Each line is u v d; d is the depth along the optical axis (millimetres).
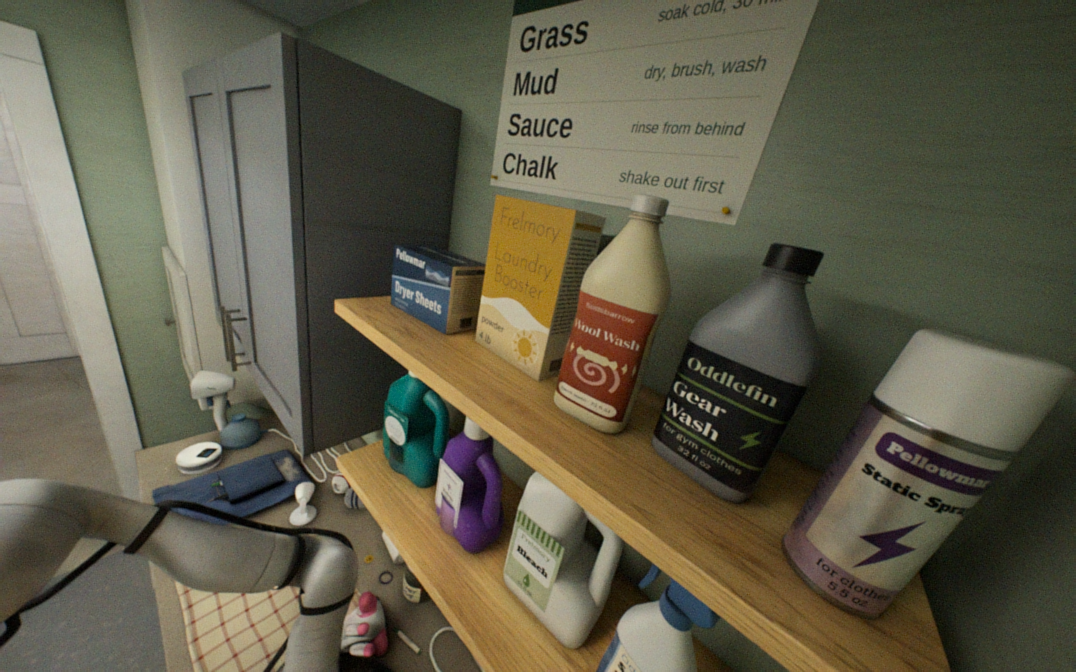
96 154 1162
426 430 728
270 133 574
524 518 497
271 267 688
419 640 831
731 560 263
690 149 444
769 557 273
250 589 443
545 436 361
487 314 531
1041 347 295
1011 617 236
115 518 382
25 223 2487
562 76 545
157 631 1419
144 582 1562
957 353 195
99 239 1233
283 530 512
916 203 328
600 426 384
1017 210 292
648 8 451
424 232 736
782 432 291
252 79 568
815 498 261
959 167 309
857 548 232
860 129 345
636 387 371
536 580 503
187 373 1459
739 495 315
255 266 768
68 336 2820
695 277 464
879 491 221
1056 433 269
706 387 320
